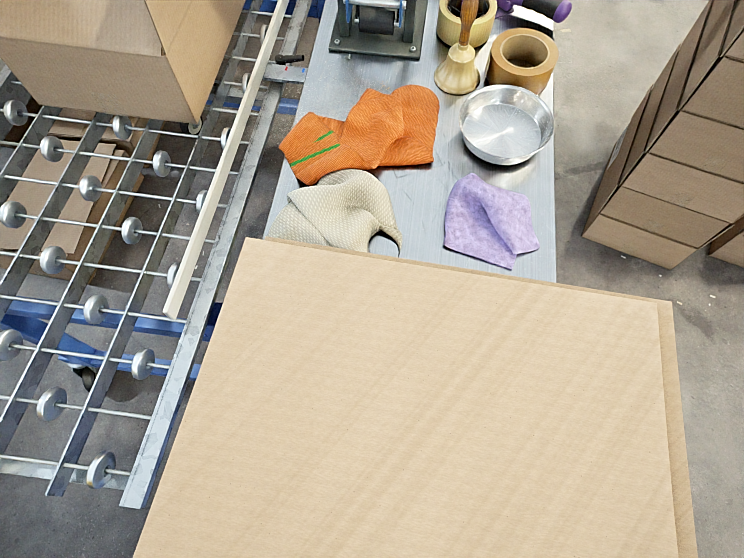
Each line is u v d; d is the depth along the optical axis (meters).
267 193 1.792
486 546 0.267
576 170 1.831
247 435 0.292
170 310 0.705
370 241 0.719
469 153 0.788
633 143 1.535
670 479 0.281
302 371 0.308
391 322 0.322
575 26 2.159
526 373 0.307
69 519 1.340
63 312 0.775
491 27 0.876
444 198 0.751
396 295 0.331
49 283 1.638
